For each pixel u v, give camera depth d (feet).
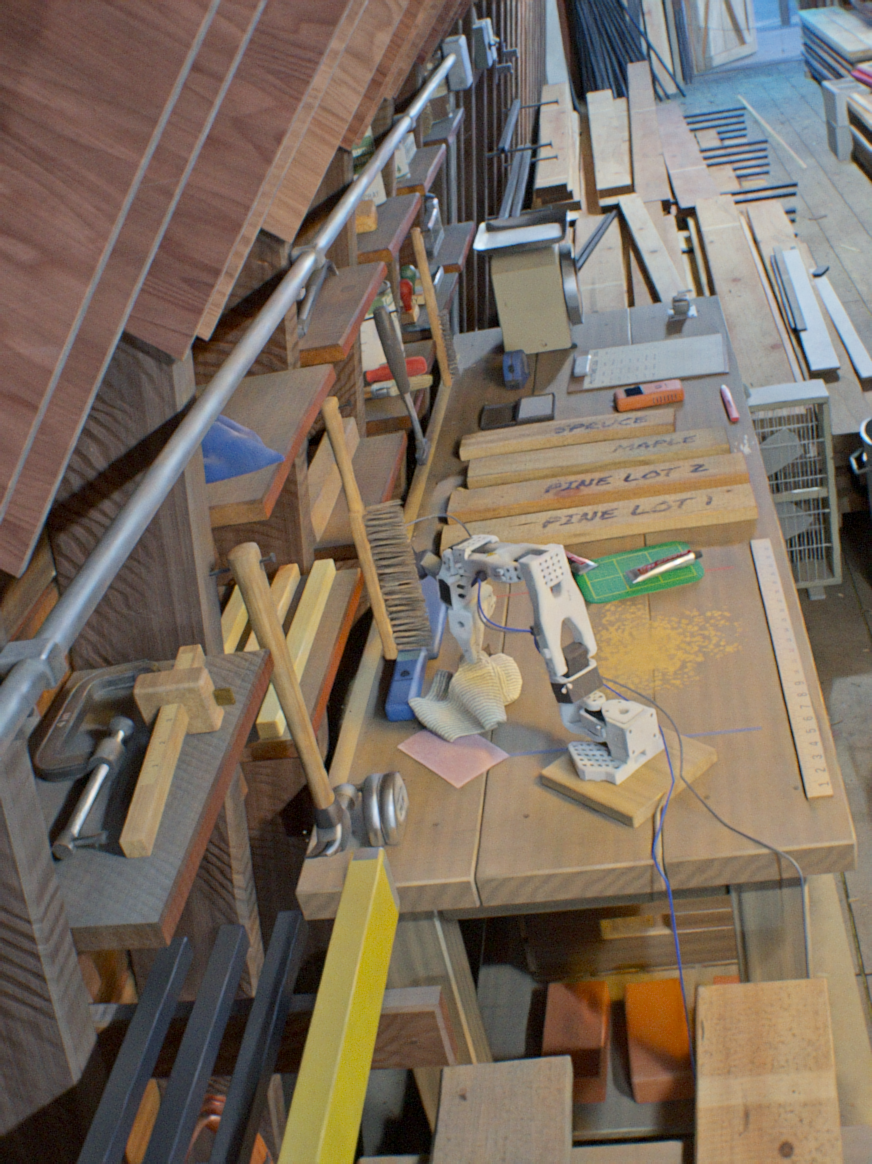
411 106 7.284
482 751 5.460
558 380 9.014
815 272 15.322
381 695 6.002
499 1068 4.495
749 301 14.116
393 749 5.615
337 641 4.750
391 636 5.406
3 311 1.974
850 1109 6.786
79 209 1.887
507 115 17.223
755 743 5.159
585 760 5.088
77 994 2.866
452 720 5.637
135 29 1.756
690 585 6.307
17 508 2.353
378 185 6.945
